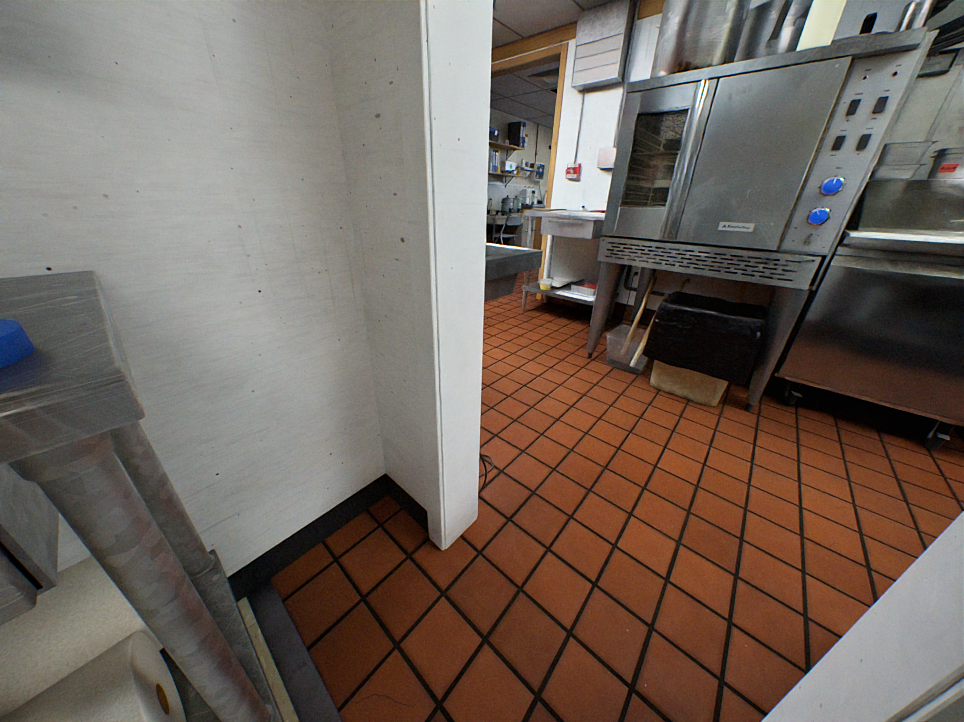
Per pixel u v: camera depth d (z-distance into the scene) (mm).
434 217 588
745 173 1388
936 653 336
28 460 226
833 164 1256
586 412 1661
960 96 1577
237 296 652
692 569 958
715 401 1713
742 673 748
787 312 1484
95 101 458
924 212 1358
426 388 764
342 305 827
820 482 1277
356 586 893
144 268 543
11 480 273
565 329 2727
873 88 1145
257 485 799
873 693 393
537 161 6233
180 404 635
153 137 508
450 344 723
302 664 738
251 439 756
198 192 565
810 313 1537
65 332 277
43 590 263
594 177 2784
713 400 1711
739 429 1567
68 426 216
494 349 2325
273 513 854
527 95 4330
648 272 2607
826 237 1326
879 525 1109
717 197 1472
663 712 687
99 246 499
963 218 1251
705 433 1532
